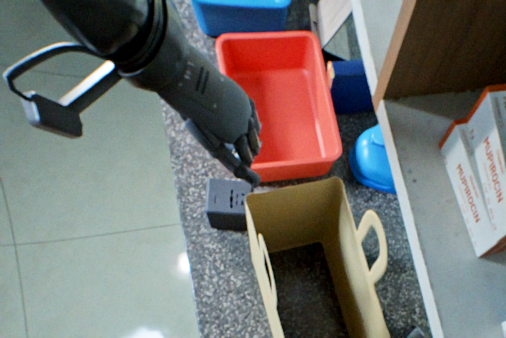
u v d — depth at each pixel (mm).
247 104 379
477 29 312
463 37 314
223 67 612
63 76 1550
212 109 357
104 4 278
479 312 332
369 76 374
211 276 615
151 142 1551
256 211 499
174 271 1475
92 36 293
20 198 1453
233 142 384
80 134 312
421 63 327
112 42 295
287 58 668
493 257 343
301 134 671
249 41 631
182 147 645
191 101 348
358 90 642
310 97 685
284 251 636
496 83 370
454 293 333
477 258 341
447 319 328
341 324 627
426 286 337
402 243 664
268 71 681
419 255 339
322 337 620
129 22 286
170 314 1446
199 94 347
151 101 1580
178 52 313
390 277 651
